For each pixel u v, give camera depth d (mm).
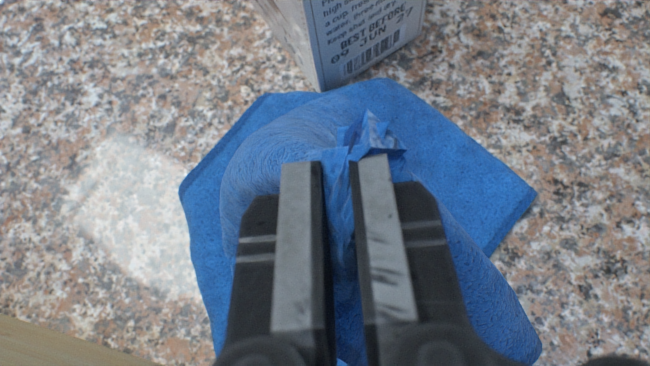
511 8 248
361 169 91
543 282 212
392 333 68
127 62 257
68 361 163
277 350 64
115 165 242
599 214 218
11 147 249
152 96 250
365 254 76
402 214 87
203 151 240
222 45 255
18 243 235
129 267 228
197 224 219
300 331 68
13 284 230
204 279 215
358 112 204
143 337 219
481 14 248
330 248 95
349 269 96
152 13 263
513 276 214
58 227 235
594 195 220
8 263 233
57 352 173
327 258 89
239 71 250
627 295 208
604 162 224
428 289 75
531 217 220
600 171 223
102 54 259
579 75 236
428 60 244
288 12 199
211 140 241
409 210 88
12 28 268
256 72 249
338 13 192
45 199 240
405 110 218
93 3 268
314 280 73
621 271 211
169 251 228
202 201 222
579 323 207
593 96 233
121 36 261
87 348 199
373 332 68
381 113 212
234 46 254
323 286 73
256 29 256
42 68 259
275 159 119
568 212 219
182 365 214
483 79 239
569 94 234
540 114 232
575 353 204
